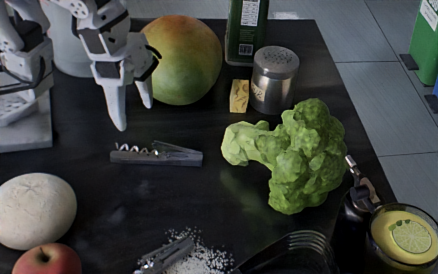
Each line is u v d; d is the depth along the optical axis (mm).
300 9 2930
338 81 1089
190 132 919
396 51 2816
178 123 928
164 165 860
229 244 781
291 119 778
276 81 942
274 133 788
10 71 836
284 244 769
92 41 737
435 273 1901
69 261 663
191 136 913
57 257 659
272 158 775
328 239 818
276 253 772
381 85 2593
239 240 789
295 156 765
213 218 807
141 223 780
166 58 885
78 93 935
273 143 775
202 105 969
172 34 904
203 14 2730
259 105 975
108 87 769
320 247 780
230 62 1060
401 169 2223
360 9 3043
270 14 2843
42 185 722
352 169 751
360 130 1000
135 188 819
